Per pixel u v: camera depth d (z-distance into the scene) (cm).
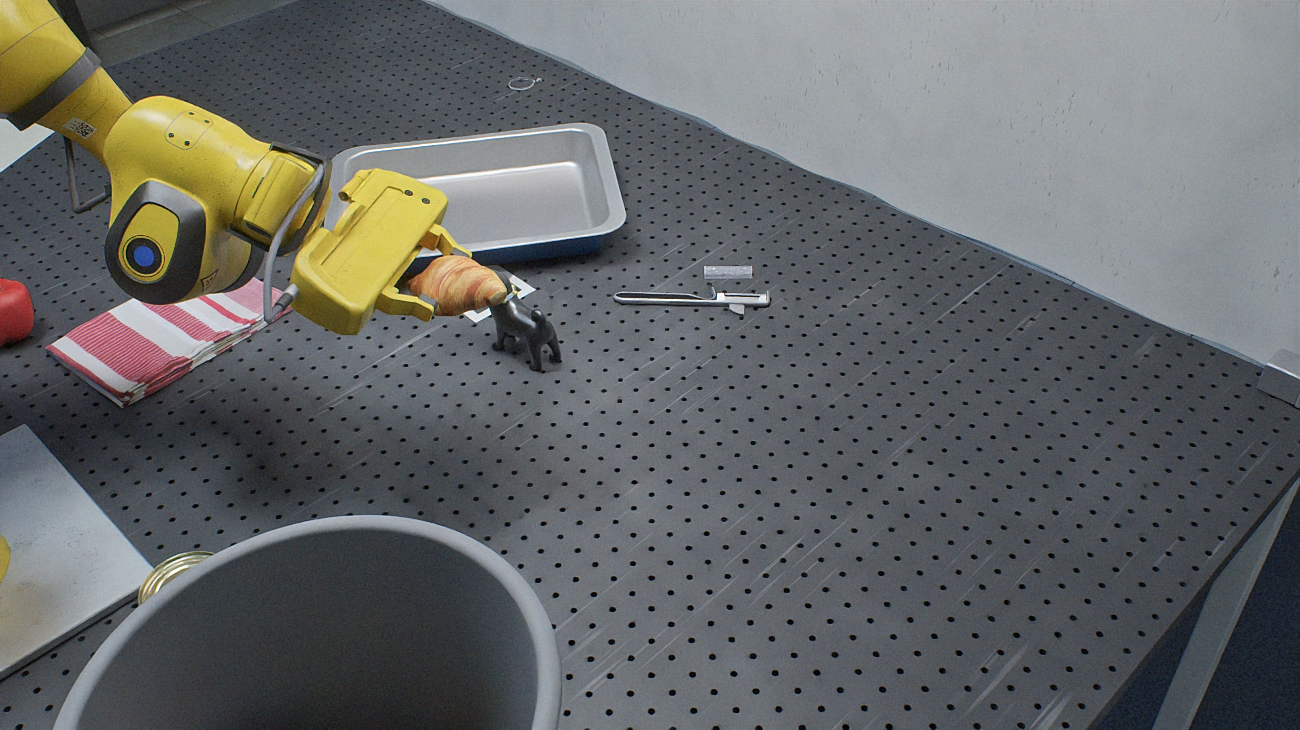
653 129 173.5
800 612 104.4
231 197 102.4
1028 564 107.6
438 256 144.3
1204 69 116.5
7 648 103.7
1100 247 135.3
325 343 137.1
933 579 106.7
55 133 179.3
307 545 79.2
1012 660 99.7
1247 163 118.1
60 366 135.7
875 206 154.9
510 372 131.9
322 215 108.6
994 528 111.1
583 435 123.2
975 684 98.1
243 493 118.7
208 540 114.0
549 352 134.1
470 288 103.8
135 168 102.5
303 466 121.3
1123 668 98.8
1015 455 118.4
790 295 140.6
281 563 79.3
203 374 133.6
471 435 123.9
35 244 155.7
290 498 117.9
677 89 175.5
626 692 98.8
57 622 105.7
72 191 111.1
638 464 119.6
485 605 78.4
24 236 157.3
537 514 114.8
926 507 113.5
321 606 82.5
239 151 103.1
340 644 84.9
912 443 120.3
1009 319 135.4
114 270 103.7
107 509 117.8
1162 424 121.1
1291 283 121.0
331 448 123.3
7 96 103.3
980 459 118.2
